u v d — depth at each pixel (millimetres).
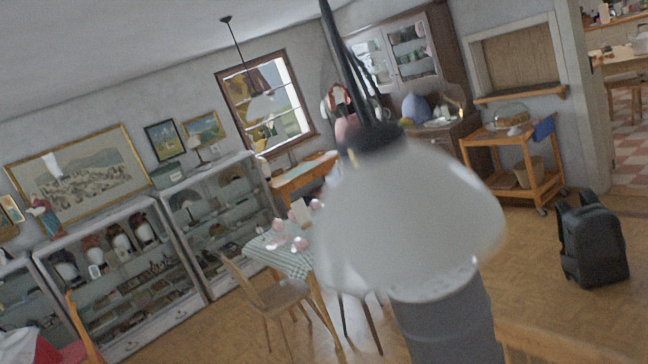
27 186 3713
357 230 478
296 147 5231
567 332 2388
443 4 3853
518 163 3796
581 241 2498
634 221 3106
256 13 3036
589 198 2615
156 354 3730
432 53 3883
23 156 3702
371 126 504
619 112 5183
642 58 4211
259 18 3352
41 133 3769
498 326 1412
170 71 4366
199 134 4543
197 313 4181
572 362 1230
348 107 5077
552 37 3325
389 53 4281
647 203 3255
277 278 3327
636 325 2276
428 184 477
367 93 553
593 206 2525
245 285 2790
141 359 3740
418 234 454
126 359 3832
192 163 4527
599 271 2573
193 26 2593
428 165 495
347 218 489
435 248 451
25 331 3085
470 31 3851
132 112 4179
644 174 3659
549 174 3819
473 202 483
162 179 4049
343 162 531
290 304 2846
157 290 4098
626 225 3095
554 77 3624
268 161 4995
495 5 3571
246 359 3204
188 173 4507
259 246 3111
